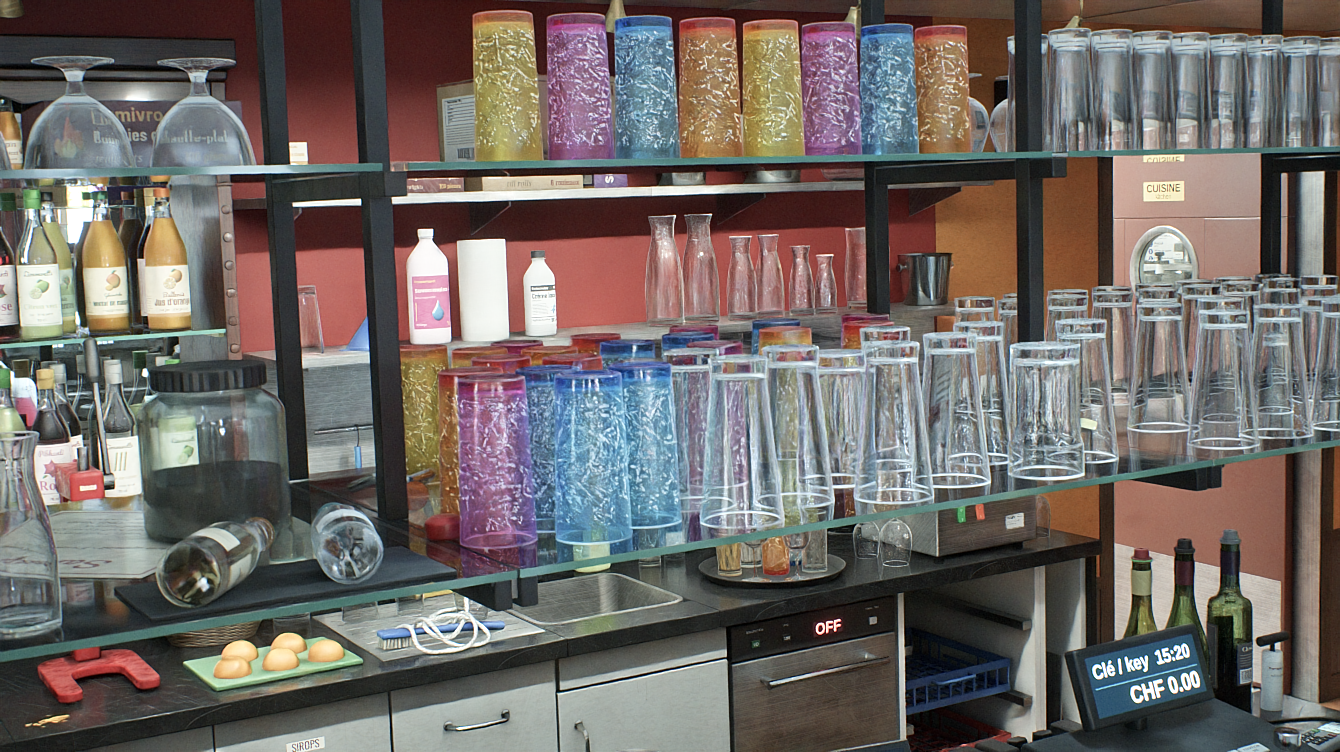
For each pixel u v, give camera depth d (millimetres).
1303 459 5670
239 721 3082
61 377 3375
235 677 3157
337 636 3493
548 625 3533
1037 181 2069
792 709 3766
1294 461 5703
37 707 3054
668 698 3575
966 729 4421
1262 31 2754
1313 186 5541
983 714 4355
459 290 3753
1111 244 5011
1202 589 6064
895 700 3924
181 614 1283
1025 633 4187
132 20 3478
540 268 3787
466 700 3323
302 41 3670
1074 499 5023
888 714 3915
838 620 3814
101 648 3460
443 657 3302
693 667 3602
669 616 3568
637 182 4143
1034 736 2505
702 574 3958
